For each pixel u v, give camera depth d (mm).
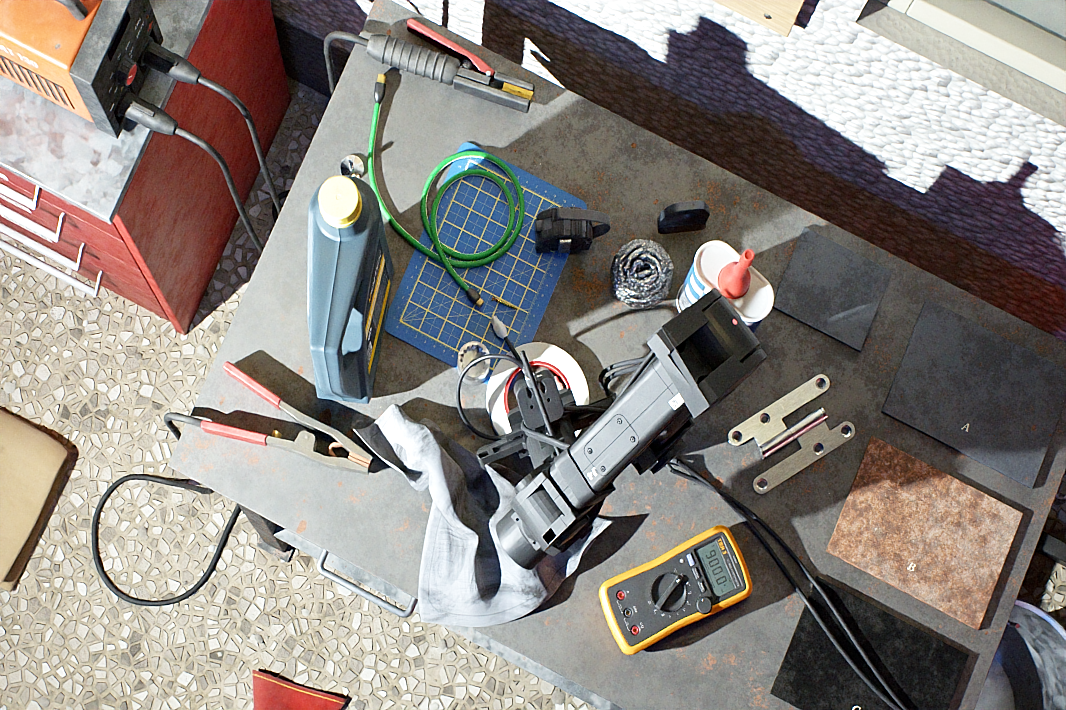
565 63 2615
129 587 3171
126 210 2577
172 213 2818
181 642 3158
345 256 2114
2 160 2529
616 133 2380
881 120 2290
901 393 2325
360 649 3153
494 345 2341
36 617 3166
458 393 2285
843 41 2152
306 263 2361
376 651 3152
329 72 2527
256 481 2324
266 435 2304
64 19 2341
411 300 2350
